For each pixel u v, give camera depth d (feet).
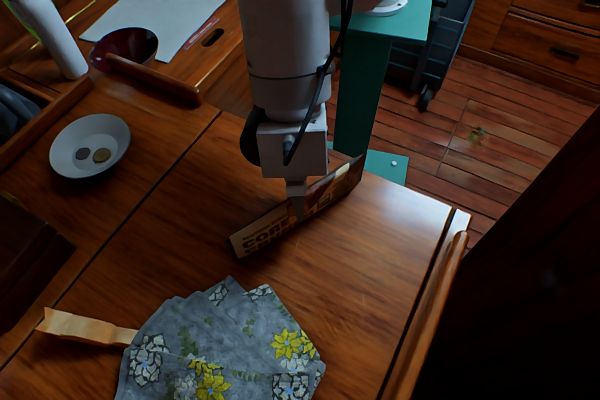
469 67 5.558
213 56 2.945
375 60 2.657
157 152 1.693
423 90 4.962
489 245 2.028
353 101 3.034
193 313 1.248
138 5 3.430
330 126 5.021
